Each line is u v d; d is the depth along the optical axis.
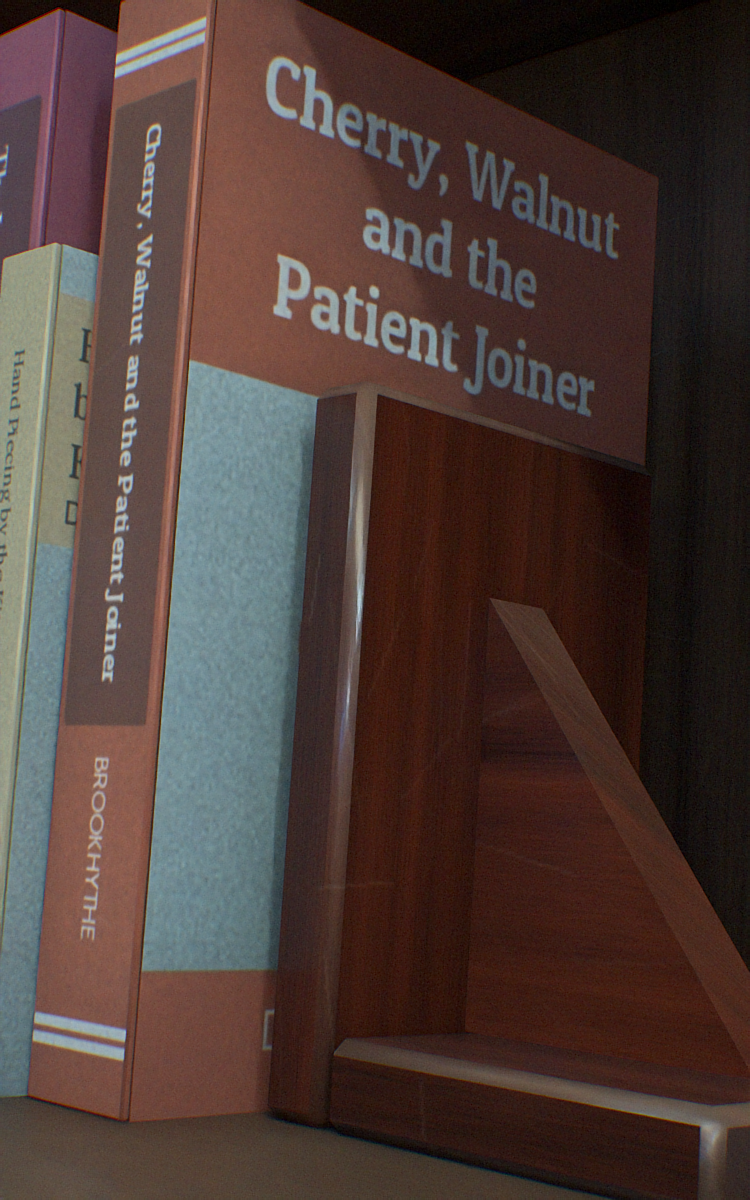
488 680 0.395
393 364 0.414
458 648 0.390
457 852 0.387
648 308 0.483
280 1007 0.368
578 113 0.629
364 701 0.370
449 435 0.391
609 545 0.428
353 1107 0.350
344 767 0.367
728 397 0.569
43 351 0.388
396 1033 0.372
